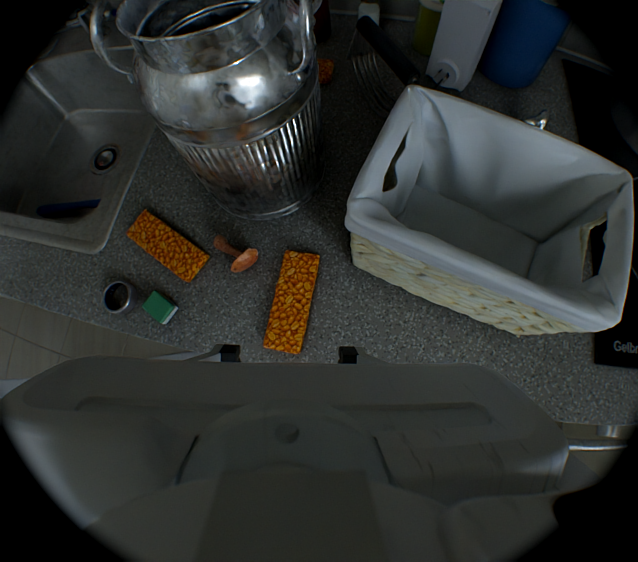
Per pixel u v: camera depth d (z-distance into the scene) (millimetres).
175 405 103
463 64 400
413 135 288
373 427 99
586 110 423
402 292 366
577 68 451
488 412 104
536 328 297
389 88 458
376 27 365
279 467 79
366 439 82
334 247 388
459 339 346
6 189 608
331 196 409
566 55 468
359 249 310
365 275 375
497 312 296
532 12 325
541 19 327
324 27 474
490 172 307
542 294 214
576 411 313
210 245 399
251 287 380
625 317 332
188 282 387
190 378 120
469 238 361
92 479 68
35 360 1286
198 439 82
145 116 472
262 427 79
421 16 421
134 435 69
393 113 269
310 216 403
